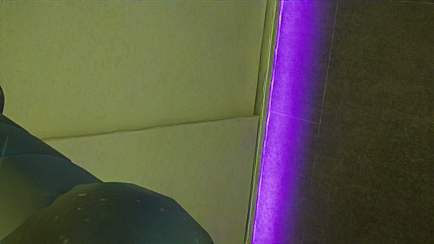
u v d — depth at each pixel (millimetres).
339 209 1409
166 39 1147
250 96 1405
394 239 1308
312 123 1443
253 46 1367
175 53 1175
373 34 1294
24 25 907
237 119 1356
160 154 1184
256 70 1399
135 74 1107
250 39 1352
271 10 1360
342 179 1394
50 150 53
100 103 1059
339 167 1397
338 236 1420
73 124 1024
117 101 1088
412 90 1240
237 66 1339
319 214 1456
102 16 1016
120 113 1101
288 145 1507
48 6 931
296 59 1459
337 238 1423
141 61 1110
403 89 1255
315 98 1429
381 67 1288
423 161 1238
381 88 1293
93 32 1010
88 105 1039
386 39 1272
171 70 1178
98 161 1063
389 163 1298
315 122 1436
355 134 1355
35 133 969
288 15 1464
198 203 1319
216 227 1394
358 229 1375
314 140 1444
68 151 1006
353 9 1325
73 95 1009
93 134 1051
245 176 1437
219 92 1312
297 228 1513
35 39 927
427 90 1215
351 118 1358
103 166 1075
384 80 1286
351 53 1341
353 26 1330
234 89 1351
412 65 1234
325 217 1443
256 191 1480
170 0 1130
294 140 1490
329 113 1403
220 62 1289
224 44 1285
